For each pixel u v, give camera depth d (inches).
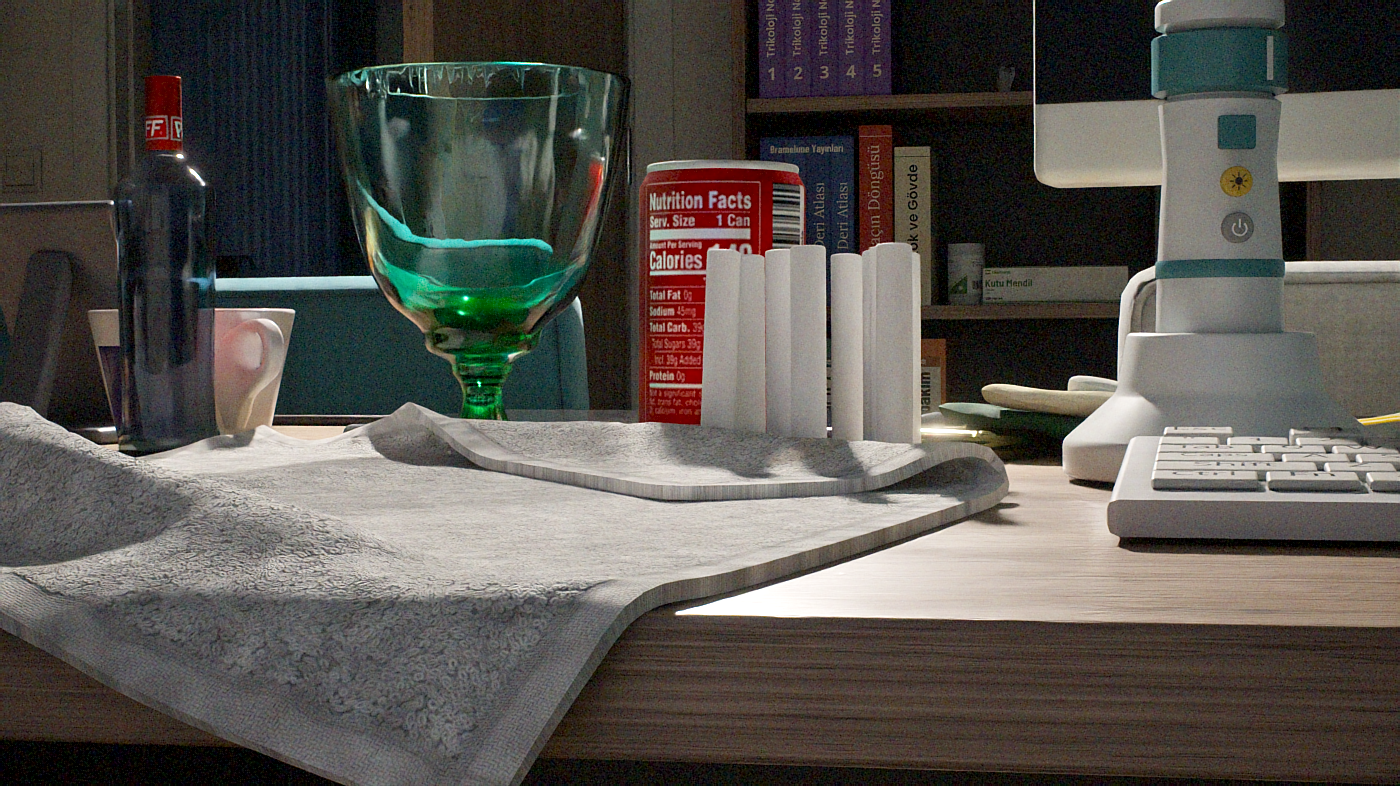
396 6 218.53
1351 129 34.33
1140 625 14.56
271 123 428.16
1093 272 127.23
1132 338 27.19
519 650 14.89
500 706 14.60
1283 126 34.69
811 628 14.98
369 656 14.99
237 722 14.76
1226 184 26.44
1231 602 15.54
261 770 41.74
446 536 19.31
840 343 30.42
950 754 14.82
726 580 16.30
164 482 17.49
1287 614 14.87
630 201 143.93
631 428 28.03
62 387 41.43
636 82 143.07
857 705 14.93
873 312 27.66
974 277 131.63
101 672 15.18
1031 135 137.76
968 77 138.42
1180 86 26.74
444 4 108.26
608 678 15.27
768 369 28.62
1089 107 35.78
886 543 19.85
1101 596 15.94
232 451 32.36
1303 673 14.34
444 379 51.17
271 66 428.23
